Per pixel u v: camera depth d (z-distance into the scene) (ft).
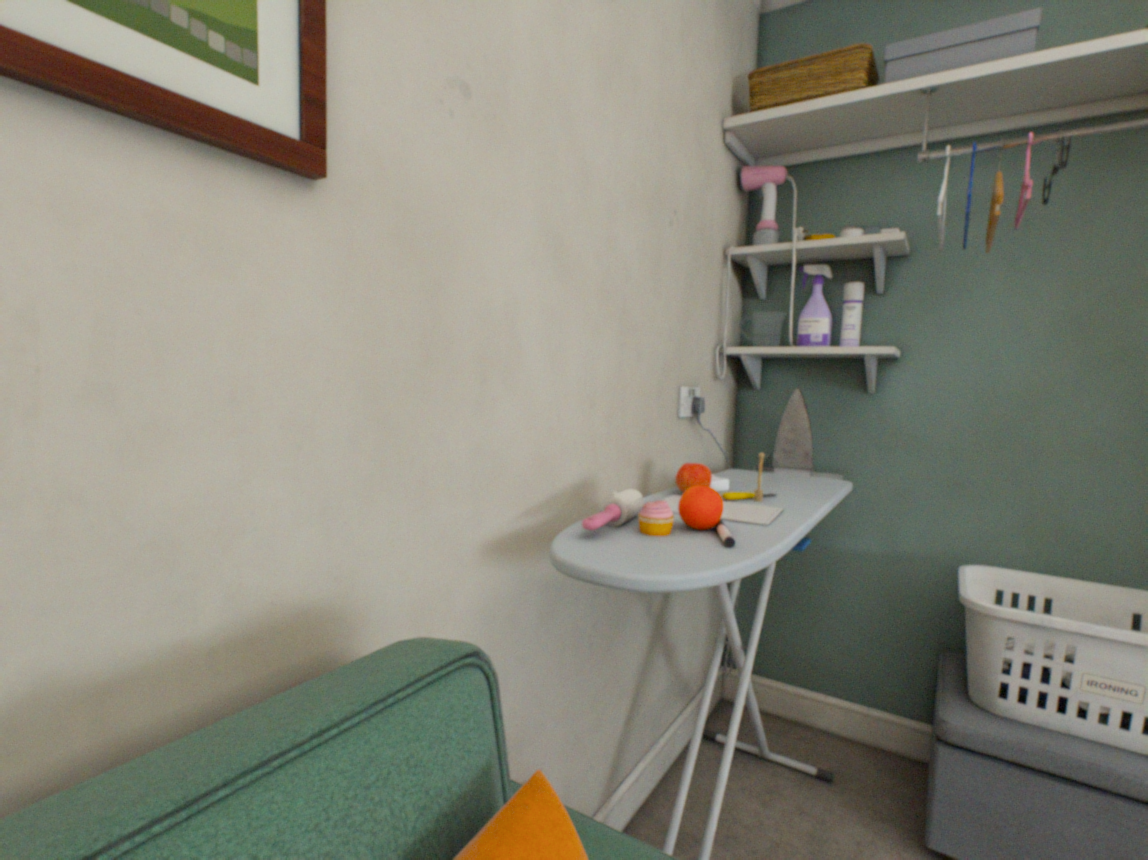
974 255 5.570
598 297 4.058
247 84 1.945
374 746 1.500
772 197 6.095
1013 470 5.552
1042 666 4.740
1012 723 4.520
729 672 6.668
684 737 6.205
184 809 1.184
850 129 5.674
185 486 1.943
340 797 1.368
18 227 1.546
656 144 4.597
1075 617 5.154
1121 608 4.999
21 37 1.465
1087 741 4.307
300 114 2.098
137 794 1.178
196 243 1.907
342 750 1.442
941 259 5.710
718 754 6.141
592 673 4.457
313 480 2.338
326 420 2.363
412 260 2.661
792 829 5.129
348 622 2.538
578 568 2.759
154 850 1.117
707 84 5.351
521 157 3.239
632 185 4.328
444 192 2.787
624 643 4.885
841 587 6.447
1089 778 4.127
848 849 4.926
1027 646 4.820
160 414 1.863
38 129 1.561
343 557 2.488
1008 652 4.483
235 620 2.123
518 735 3.698
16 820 1.136
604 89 3.893
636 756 5.299
